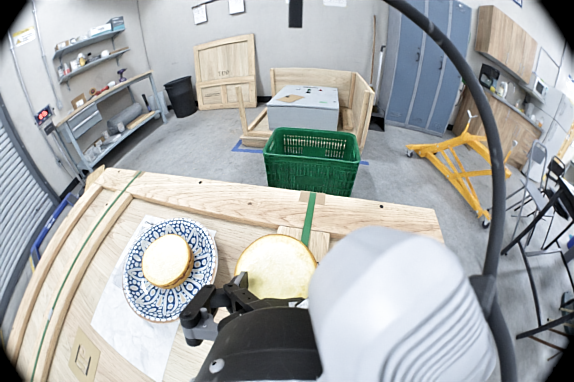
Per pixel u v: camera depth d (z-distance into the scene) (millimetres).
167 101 2799
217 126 2032
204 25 1750
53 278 187
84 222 335
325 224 309
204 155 1582
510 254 635
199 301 111
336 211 328
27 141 563
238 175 1348
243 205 346
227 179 1321
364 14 1369
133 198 399
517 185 1140
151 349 164
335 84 1879
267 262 195
